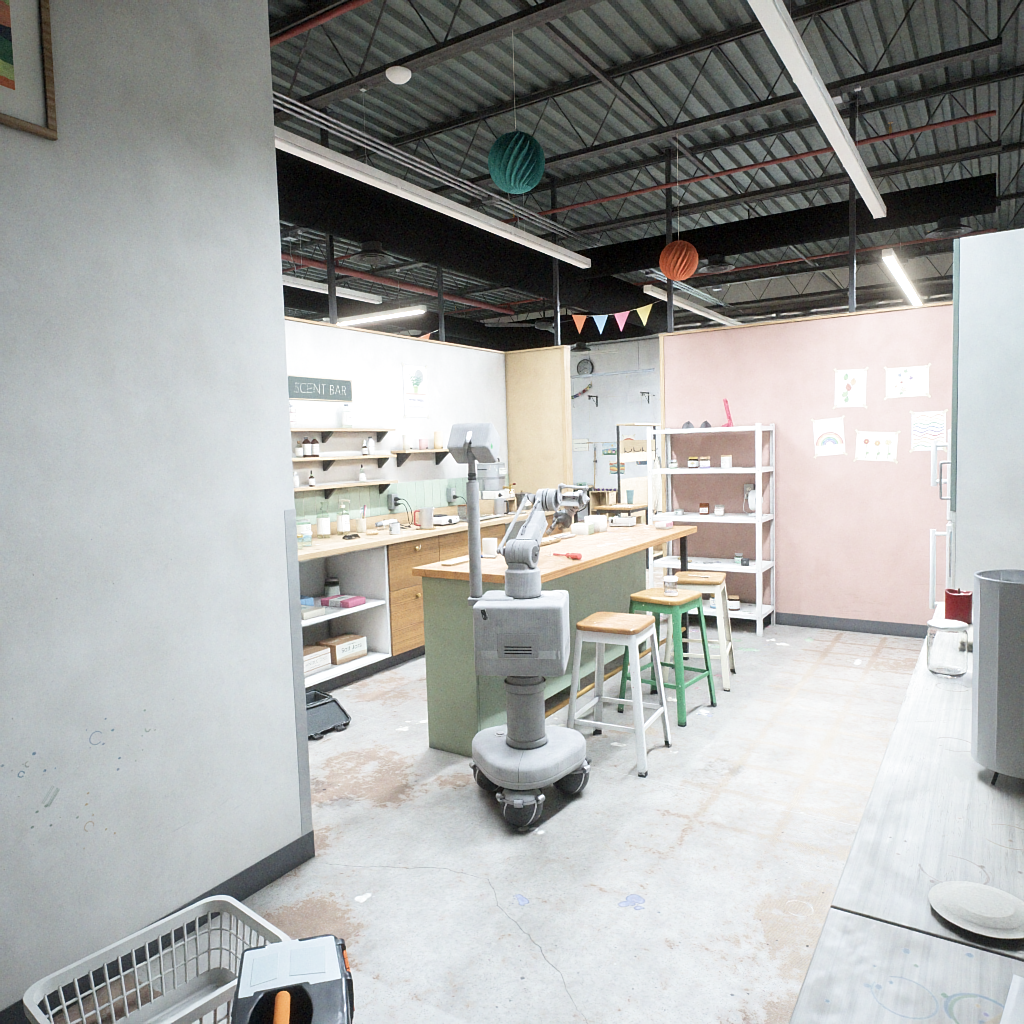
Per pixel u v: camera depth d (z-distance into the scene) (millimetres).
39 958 2025
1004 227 9305
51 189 2019
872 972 835
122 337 2189
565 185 7068
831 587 5919
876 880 1008
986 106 5835
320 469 5396
